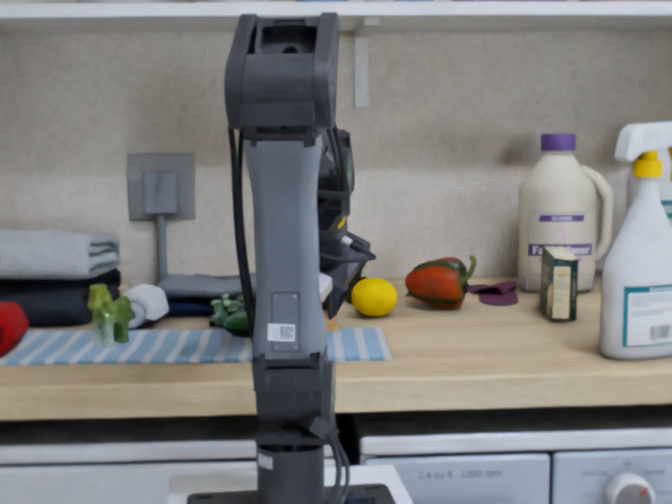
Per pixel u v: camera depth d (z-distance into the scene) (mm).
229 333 1275
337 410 1059
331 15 858
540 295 1439
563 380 1068
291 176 816
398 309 1440
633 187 1538
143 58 1664
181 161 1684
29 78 1658
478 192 1724
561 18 1498
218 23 1528
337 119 1695
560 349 1179
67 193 1686
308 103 795
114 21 1478
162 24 1533
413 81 1693
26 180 1679
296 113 797
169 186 1657
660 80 1716
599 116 1718
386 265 1731
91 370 1100
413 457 1087
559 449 1094
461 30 1687
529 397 1068
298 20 875
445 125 1706
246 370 1095
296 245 832
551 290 1341
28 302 1327
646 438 1095
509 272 1745
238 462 1075
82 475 1064
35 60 1655
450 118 1705
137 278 1711
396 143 1705
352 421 1212
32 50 1652
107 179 1686
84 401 1043
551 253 1365
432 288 1410
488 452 1100
